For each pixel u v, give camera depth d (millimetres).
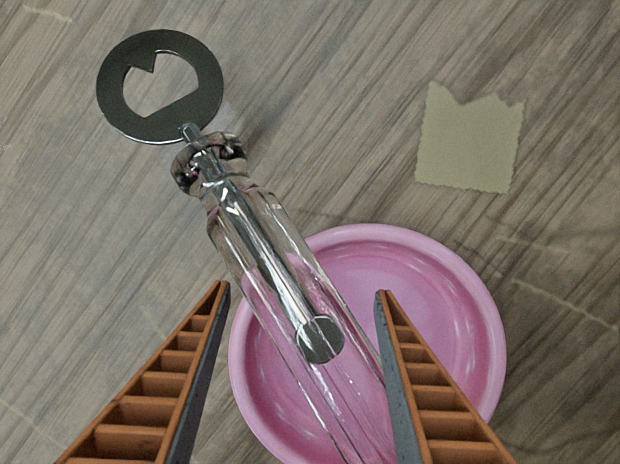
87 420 241
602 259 220
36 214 227
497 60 210
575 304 224
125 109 162
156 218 226
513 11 207
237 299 229
